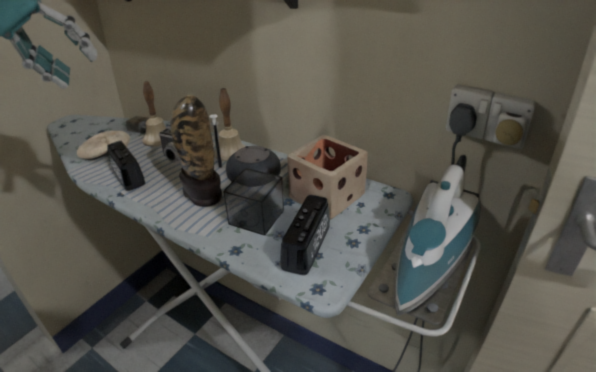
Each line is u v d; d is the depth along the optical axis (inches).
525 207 29.57
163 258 71.62
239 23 36.85
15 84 42.27
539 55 24.07
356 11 29.94
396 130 33.12
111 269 62.35
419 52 28.75
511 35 24.50
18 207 46.52
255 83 39.42
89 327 60.63
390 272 25.01
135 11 44.31
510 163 28.69
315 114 37.14
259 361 45.32
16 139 44.16
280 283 24.02
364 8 29.46
